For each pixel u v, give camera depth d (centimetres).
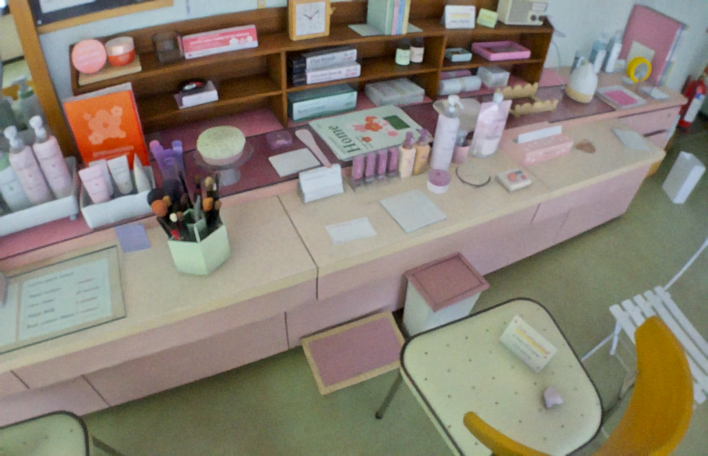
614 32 159.4
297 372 141.5
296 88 103.3
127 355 76.7
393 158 95.4
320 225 87.7
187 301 72.5
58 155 75.2
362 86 126.2
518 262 181.9
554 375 93.8
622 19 155.9
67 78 88.8
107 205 77.9
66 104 76.2
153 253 80.2
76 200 78.8
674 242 195.8
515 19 120.3
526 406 88.2
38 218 75.7
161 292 73.5
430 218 89.5
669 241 196.2
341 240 84.7
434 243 96.0
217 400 132.3
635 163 113.6
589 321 159.1
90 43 78.5
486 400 89.6
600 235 197.0
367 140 102.7
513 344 98.2
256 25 100.0
